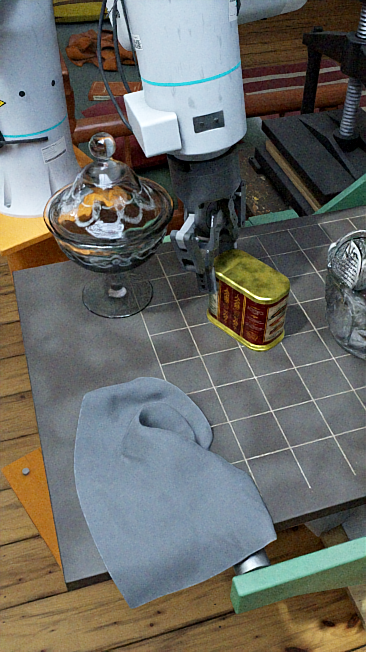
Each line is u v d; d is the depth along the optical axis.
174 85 0.560
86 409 0.664
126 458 0.618
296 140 1.376
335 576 0.602
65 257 0.971
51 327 0.771
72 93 1.477
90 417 0.662
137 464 0.610
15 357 1.889
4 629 1.327
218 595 1.379
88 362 0.730
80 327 0.771
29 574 1.414
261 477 0.620
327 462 0.632
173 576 0.568
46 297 0.810
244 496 0.589
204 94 0.564
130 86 2.182
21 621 1.339
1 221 0.887
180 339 0.755
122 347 0.747
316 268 0.848
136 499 0.585
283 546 1.459
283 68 3.356
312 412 0.677
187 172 0.630
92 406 0.666
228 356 0.735
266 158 1.456
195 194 0.643
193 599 1.373
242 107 0.602
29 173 0.859
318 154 1.333
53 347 0.747
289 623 1.333
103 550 0.565
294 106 1.664
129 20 0.595
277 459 0.635
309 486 0.612
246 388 0.701
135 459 0.613
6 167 0.856
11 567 1.426
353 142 1.328
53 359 0.734
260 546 0.570
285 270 0.845
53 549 1.443
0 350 1.910
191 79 0.554
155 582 0.566
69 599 1.374
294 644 1.302
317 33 1.317
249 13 0.637
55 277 0.838
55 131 0.842
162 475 0.595
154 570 0.561
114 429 0.661
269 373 0.716
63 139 0.863
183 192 0.650
